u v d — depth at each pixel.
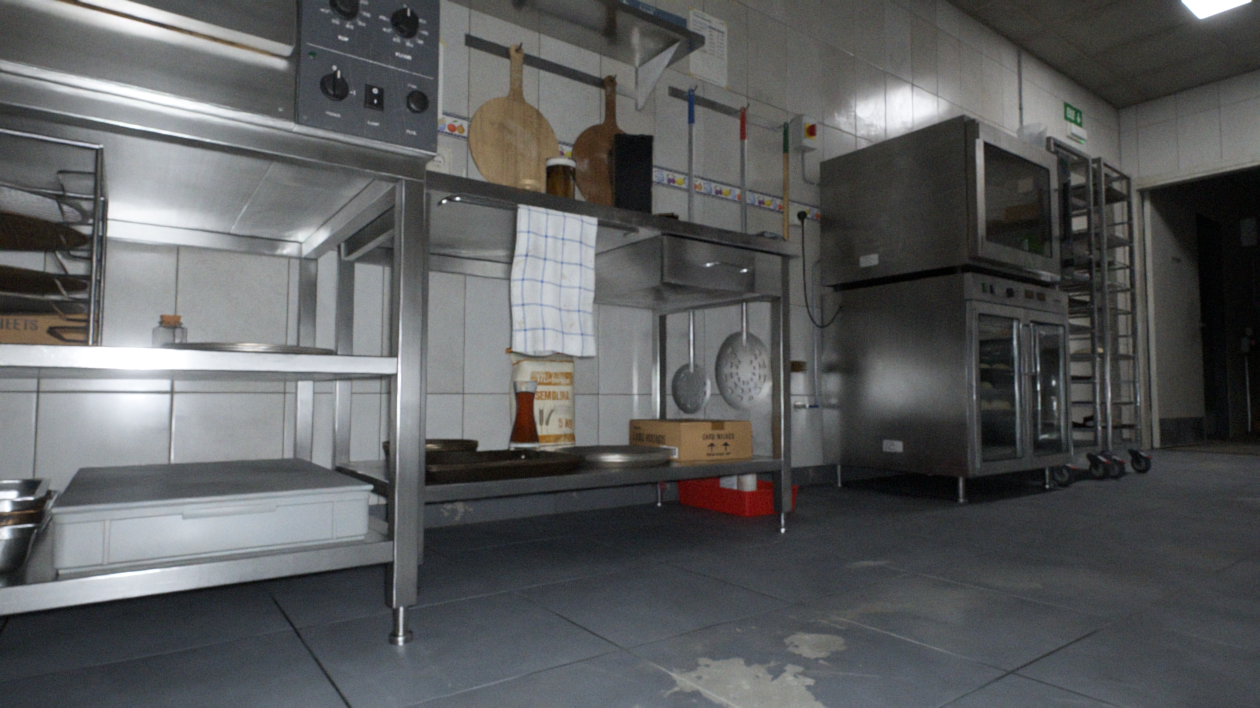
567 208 1.609
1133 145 5.481
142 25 0.924
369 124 1.093
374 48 1.103
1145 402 5.374
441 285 2.158
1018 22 4.282
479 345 2.224
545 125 2.351
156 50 0.932
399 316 1.142
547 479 1.582
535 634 1.172
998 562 1.692
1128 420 5.415
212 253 1.796
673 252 1.811
